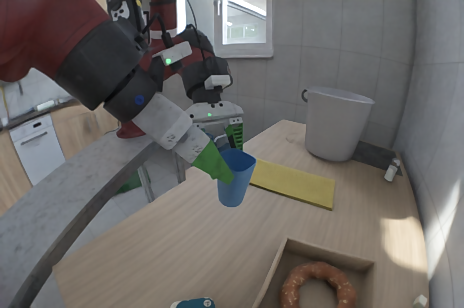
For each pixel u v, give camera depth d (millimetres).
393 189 474
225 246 347
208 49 356
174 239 357
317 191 488
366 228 358
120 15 319
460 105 237
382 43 705
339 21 797
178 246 342
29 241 242
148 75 175
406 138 666
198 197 478
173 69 194
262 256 325
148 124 158
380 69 778
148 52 365
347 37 816
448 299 112
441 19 260
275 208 442
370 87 860
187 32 352
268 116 1374
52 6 63
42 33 70
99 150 655
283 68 1146
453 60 248
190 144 164
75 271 248
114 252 309
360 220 383
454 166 249
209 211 434
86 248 303
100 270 266
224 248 343
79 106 1398
